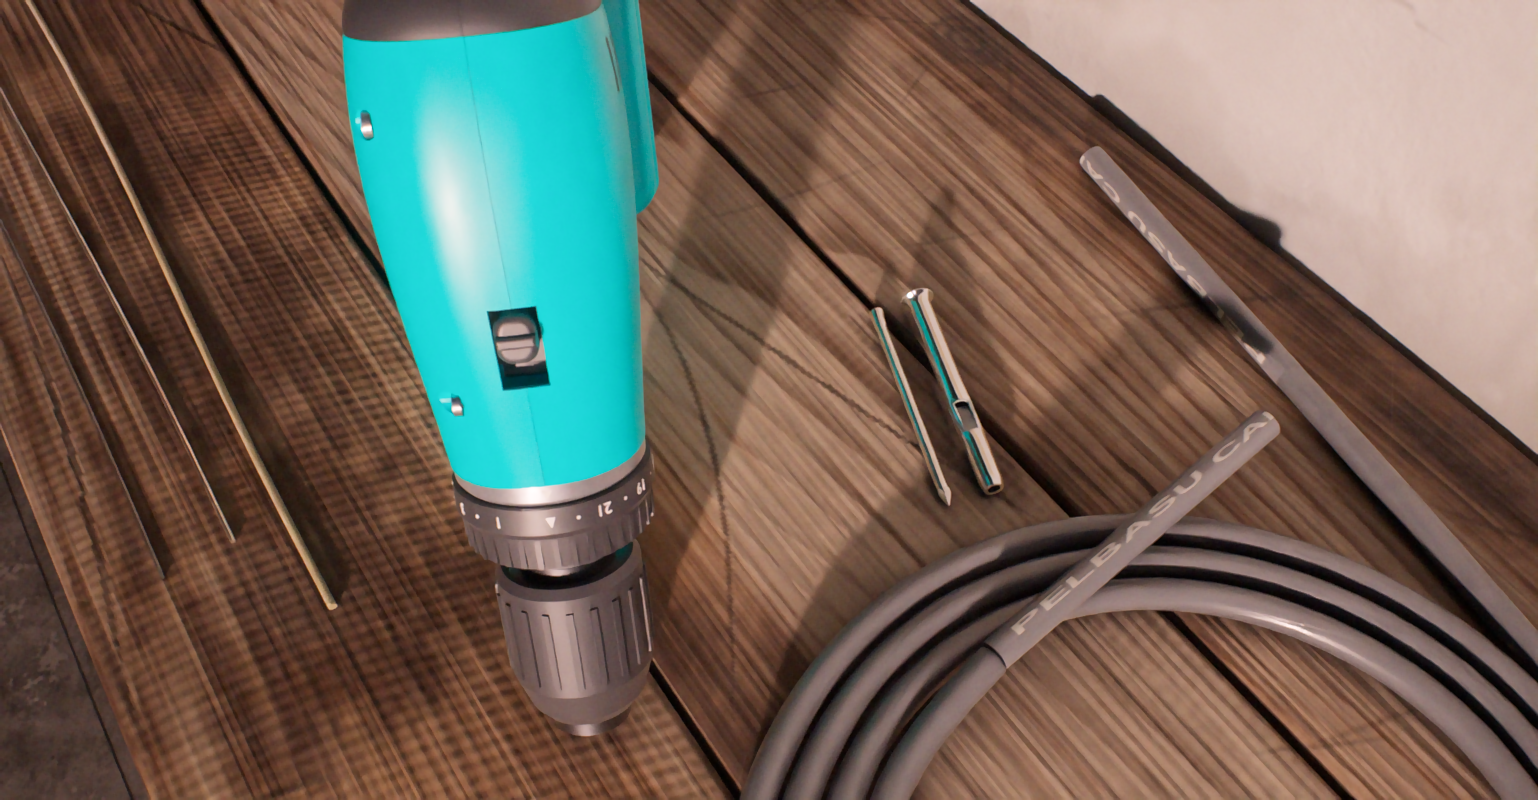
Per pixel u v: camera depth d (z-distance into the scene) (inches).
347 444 17.67
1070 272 19.29
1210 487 16.05
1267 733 15.03
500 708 15.38
